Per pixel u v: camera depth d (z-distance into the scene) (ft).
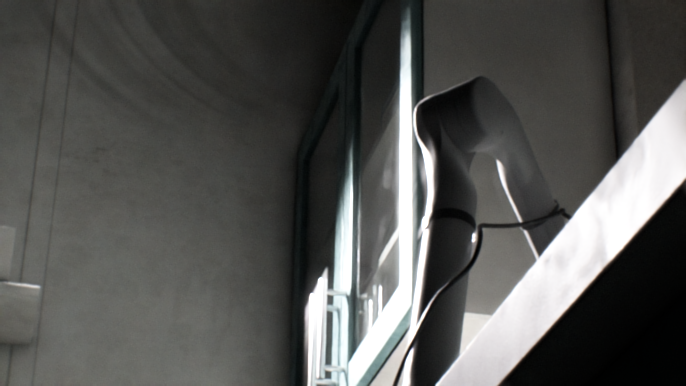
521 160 5.064
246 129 10.407
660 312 2.248
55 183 9.898
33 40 10.338
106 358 9.444
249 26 10.790
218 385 9.532
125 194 9.978
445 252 4.602
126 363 9.459
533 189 5.110
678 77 7.650
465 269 4.499
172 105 10.359
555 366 2.432
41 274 9.594
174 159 10.177
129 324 9.579
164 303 9.697
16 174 9.864
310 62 10.771
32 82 10.192
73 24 10.467
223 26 10.740
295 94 10.623
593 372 2.450
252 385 9.584
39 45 10.332
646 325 2.289
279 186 10.267
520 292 2.451
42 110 10.115
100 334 9.505
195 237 9.954
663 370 2.207
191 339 9.629
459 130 4.891
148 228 9.906
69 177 9.941
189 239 9.938
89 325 9.515
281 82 10.641
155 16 10.648
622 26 7.819
